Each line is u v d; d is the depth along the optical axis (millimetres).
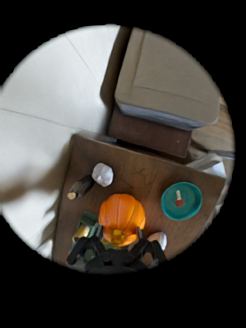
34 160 229
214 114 340
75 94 301
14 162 182
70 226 356
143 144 595
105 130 686
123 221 208
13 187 189
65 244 369
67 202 352
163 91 374
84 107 370
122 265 116
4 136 153
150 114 459
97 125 532
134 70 394
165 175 280
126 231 201
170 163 276
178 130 551
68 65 237
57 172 325
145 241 161
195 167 844
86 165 329
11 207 189
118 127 620
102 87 459
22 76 149
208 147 937
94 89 398
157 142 578
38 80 181
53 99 232
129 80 401
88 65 312
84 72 306
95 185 326
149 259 300
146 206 295
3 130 149
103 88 472
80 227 297
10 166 176
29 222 249
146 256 302
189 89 353
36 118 206
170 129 560
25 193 223
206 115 347
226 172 898
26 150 202
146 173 291
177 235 279
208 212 256
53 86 219
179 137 552
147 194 293
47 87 206
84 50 268
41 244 316
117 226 205
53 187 324
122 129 616
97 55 338
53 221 369
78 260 130
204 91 340
